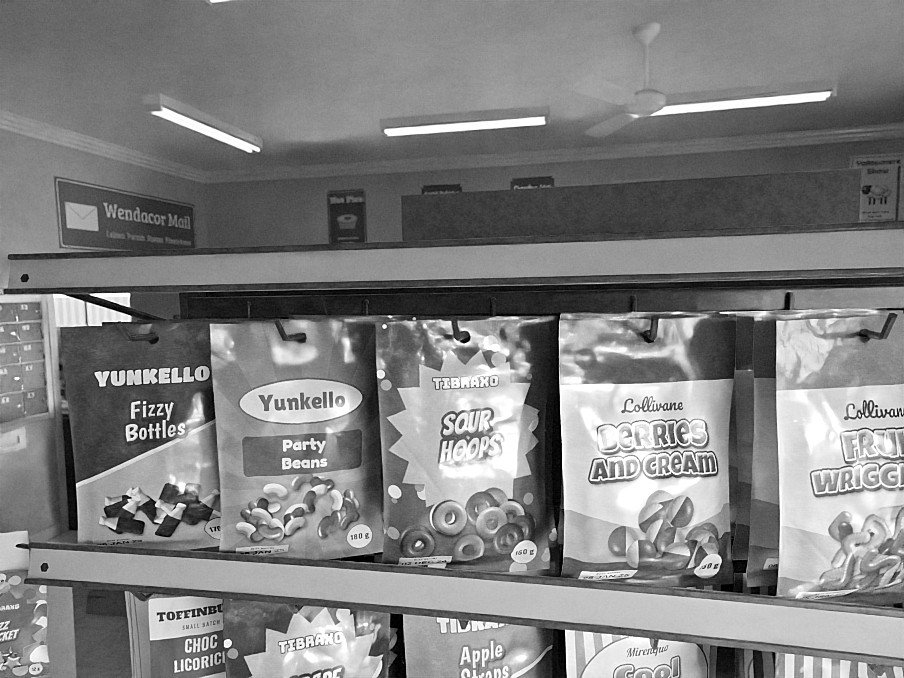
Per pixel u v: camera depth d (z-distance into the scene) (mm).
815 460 417
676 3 2839
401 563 491
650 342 503
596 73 3728
